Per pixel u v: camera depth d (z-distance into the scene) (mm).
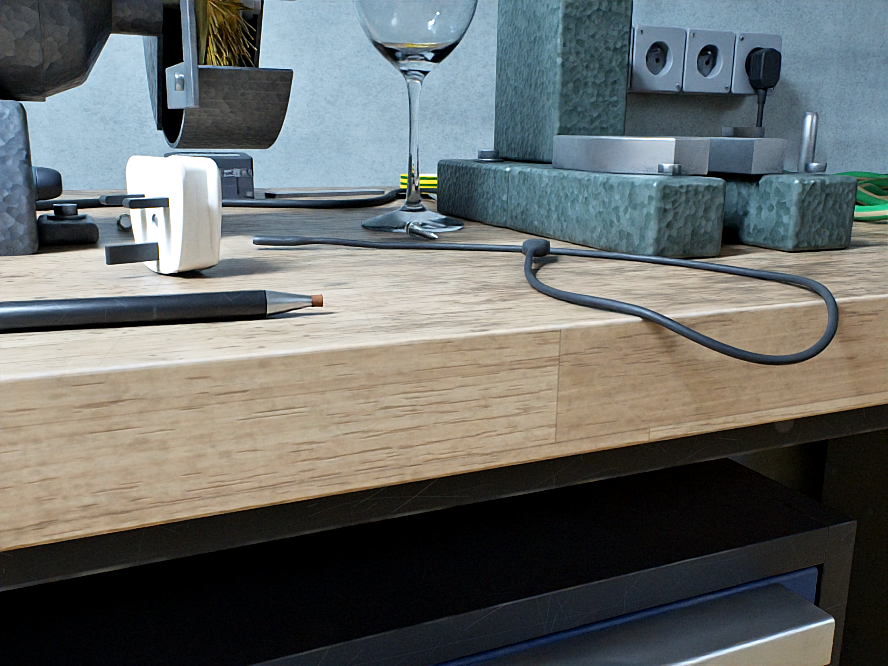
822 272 421
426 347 280
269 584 370
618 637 378
